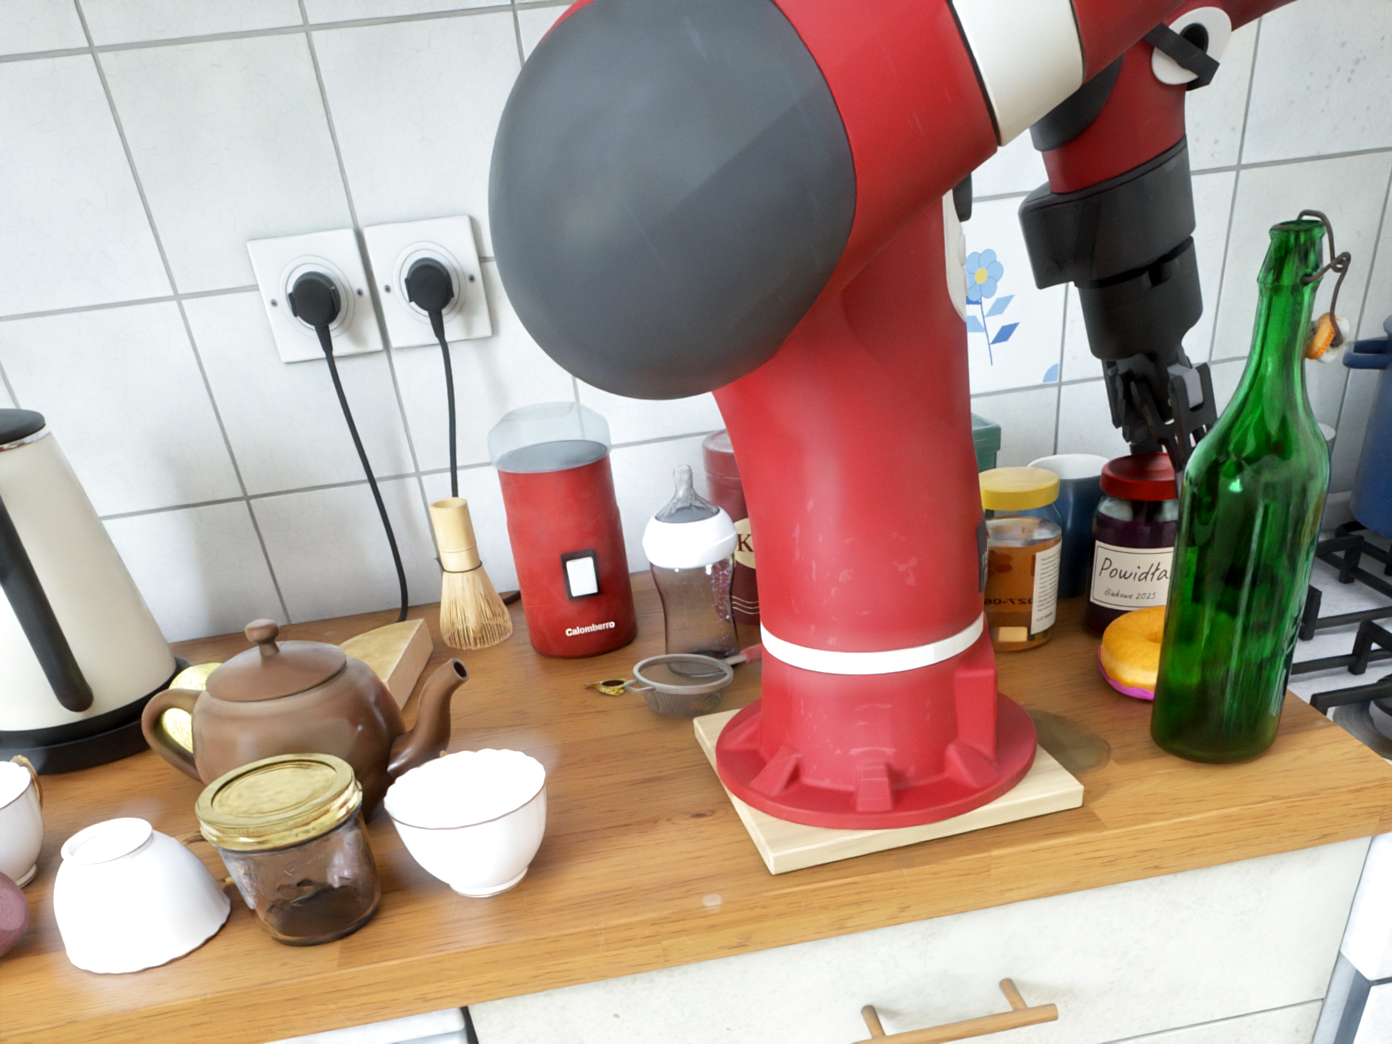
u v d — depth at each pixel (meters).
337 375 0.954
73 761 0.880
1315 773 0.740
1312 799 0.724
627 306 0.416
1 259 0.891
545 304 0.426
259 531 1.044
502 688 0.942
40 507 0.815
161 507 1.016
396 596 1.101
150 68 0.843
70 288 0.911
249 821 0.621
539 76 0.398
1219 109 0.995
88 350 0.937
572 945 0.679
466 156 0.911
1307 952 0.831
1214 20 0.668
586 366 0.446
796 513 0.641
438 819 0.726
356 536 1.062
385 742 0.751
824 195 0.392
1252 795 0.726
